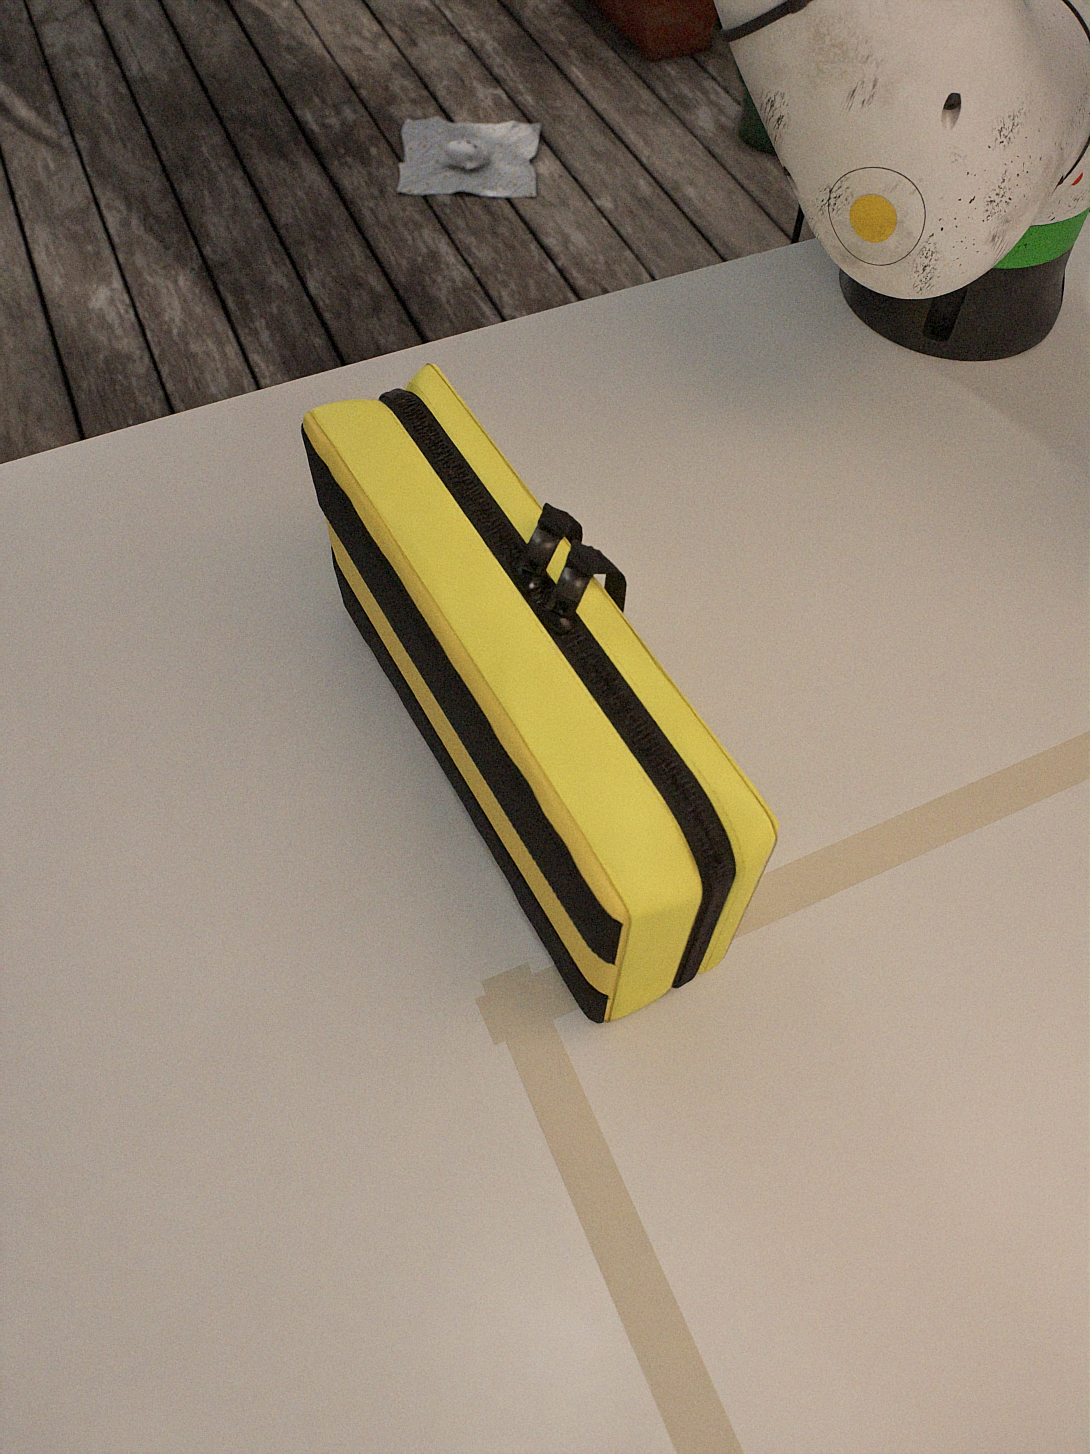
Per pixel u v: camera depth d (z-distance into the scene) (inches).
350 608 22.60
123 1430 15.89
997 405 27.69
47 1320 16.64
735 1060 18.90
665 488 26.02
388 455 18.31
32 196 88.99
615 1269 17.12
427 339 79.73
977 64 17.94
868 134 18.69
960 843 21.14
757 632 23.79
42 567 24.59
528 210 88.17
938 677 23.20
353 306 81.54
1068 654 23.56
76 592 24.22
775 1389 16.26
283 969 19.69
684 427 27.13
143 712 22.56
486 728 16.15
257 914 20.24
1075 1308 16.85
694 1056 18.93
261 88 97.97
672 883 14.61
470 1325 16.70
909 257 19.96
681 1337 16.62
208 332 79.89
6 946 19.85
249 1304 16.81
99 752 22.04
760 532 25.31
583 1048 18.99
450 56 101.14
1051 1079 18.75
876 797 21.66
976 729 22.52
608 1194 17.71
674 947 16.53
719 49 102.40
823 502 25.84
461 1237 17.36
